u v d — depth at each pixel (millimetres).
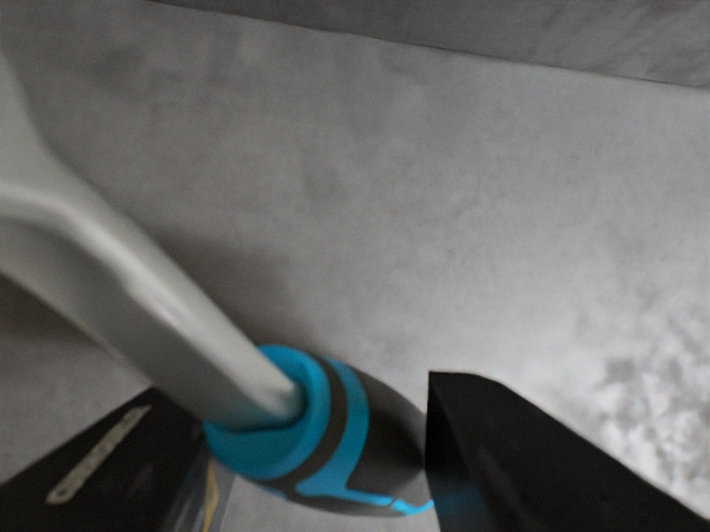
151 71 191
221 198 191
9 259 56
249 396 78
